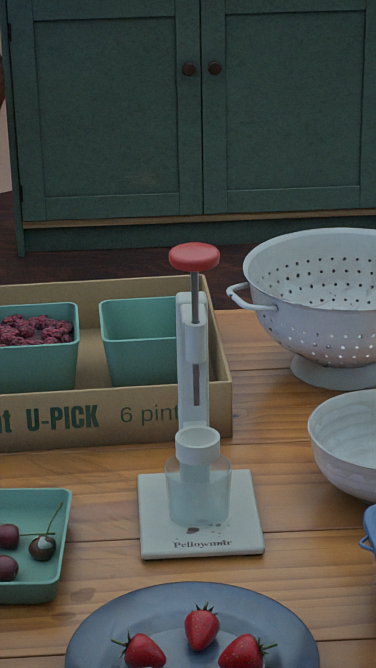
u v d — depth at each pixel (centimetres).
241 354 165.7
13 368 153.5
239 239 388.7
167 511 134.9
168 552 129.2
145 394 145.8
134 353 153.8
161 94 367.0
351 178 379.7
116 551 131.2
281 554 130.3
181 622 120.4
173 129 371.1
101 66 362.9
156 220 381.8
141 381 155.9
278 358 164.7
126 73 364.1
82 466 144.5
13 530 130.4
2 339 155.7
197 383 128.4
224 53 362.6
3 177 427.3
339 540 132.1
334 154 376.6
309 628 120.7
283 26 361.2
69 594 125.6
